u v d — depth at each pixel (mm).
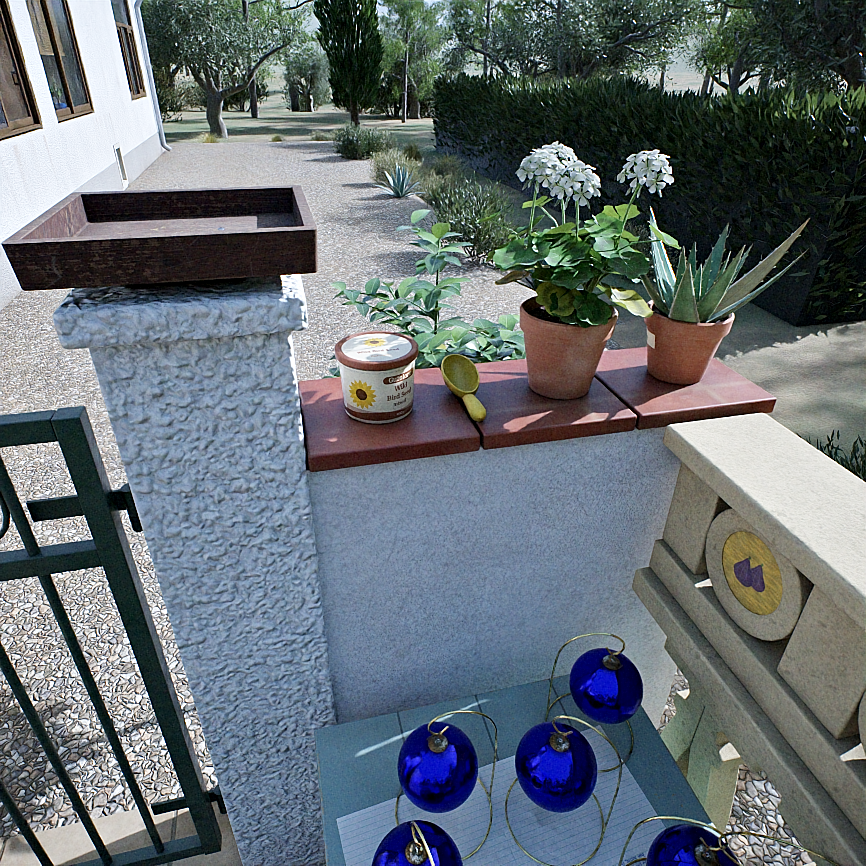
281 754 1022
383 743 901
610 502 931
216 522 764
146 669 911
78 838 1275
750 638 789
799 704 707
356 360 762
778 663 756
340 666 969
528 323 828
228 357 662
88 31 6957
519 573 959
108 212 757
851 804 643
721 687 797
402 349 797
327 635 928
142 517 735
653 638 1136
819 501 690
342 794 838
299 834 1154
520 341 1151
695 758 953
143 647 889
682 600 899
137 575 851
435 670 1029
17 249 542
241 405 694
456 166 10953
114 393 652
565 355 824
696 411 858
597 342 813
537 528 922
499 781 854
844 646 643
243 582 821
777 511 674
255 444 723
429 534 876
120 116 8048
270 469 744
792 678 721
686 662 868
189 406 679
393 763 875
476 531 895
